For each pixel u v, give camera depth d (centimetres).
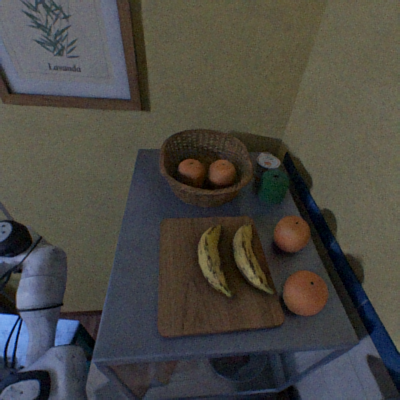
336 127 59.3
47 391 52.6
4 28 60.6
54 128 80.4
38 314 62.9
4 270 71.9
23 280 63.2
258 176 69.6
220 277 43.7
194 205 61.8
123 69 69.0
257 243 53.6
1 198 99.3
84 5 58.8
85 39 63.5
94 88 71.9
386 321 45.2
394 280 43.4
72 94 72.6
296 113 79.8
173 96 76.4
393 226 43.5
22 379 51.8
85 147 86.3
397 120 42.7
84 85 71.1
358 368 51.7
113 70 69.0
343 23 56.9
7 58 64.9
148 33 64.3
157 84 73.5
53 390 53.4
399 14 42.4
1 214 105.6
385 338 44.7
